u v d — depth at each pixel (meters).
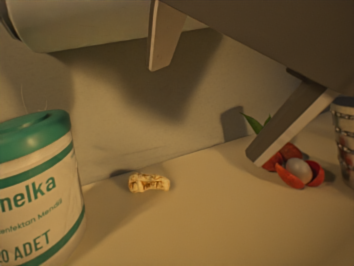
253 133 0.417
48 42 0.230
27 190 0.191
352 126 0.227
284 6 0.051
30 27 0.211
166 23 0.121
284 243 0.192
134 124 0.363
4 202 0.184
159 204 0.268
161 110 0.374
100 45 0.352
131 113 0.362
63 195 0.216
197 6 0.073
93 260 0.208
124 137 0.359
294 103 0.066
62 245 0.207
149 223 0.241
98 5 0.220
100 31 0.238
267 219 0.219
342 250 0.178
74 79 0.341
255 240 0.199
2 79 0.318
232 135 0.406
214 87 0.399
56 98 0.335
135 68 0.365
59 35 0.226
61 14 0.213
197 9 0.074
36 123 0.222
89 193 0.316
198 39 0.393
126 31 0.251
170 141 0.377
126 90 0.361
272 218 0.220
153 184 0.293
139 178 0.298
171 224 0.234
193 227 0.225
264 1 0.055
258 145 0.085
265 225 0.213
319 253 0.178
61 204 0.212
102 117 0.351
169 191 0.289
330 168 0.279
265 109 0.424
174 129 0.379
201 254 0.195
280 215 0.222
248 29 0.060
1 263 0.186
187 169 0.333
